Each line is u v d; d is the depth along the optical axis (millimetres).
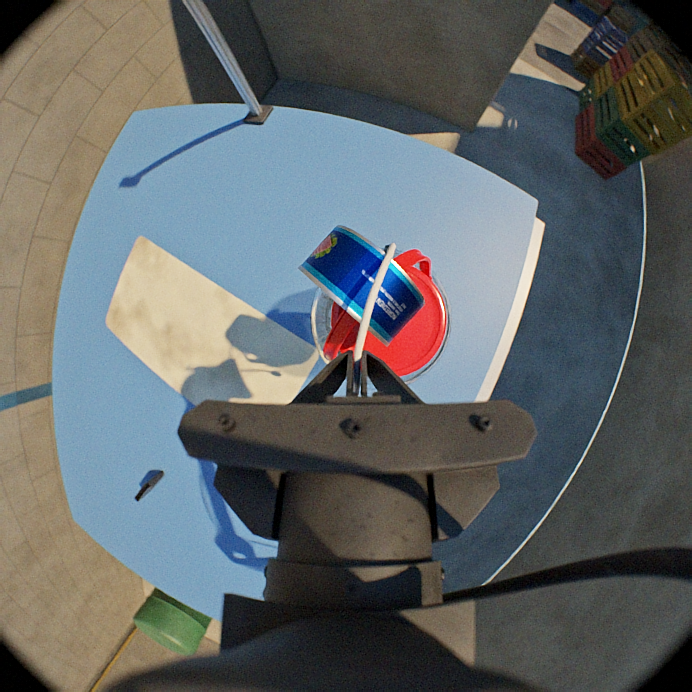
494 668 776
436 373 542
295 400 120
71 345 597
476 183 490
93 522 699
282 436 73
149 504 638
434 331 242
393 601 51
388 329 170
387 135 489
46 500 701
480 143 1263
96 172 622
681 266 797
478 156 1277
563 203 1263
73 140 423
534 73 1093
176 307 556
